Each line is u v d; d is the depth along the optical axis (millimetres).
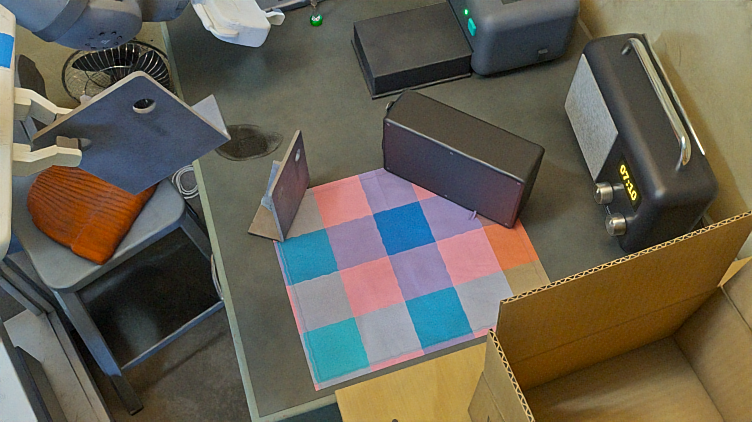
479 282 899
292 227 945
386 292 895
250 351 860
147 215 1249
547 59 1061
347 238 935
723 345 657
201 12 928
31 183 1287
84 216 1227
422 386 723
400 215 951
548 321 558
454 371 731
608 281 539
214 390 1595
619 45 892
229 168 995
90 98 518
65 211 1231
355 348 858
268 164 997
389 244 929
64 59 1823
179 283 1729
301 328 872
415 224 943
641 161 810
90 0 806
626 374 721
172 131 560
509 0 977
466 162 865
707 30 867
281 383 839
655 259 538
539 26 988
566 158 994
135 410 1561
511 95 1052
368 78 1064
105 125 524
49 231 1212
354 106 1047
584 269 907
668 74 969
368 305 886
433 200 962
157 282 1732
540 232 935
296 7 1145
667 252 536
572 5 980
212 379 1607
